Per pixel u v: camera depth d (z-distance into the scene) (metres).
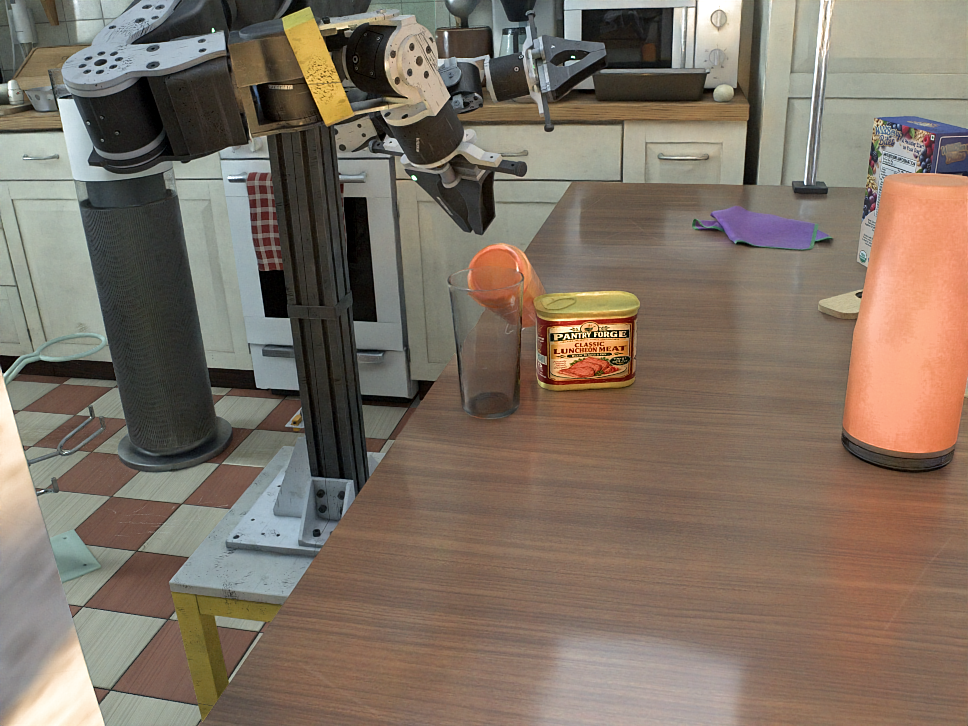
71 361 2.888
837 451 0.729
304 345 1.099
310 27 0.641
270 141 0.991
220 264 2.543
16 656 0.127
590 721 0.470
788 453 0.729
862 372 0.696
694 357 0.924
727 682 0.492
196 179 2.455
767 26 2.013
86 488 2.237
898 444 0.686
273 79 0.656
